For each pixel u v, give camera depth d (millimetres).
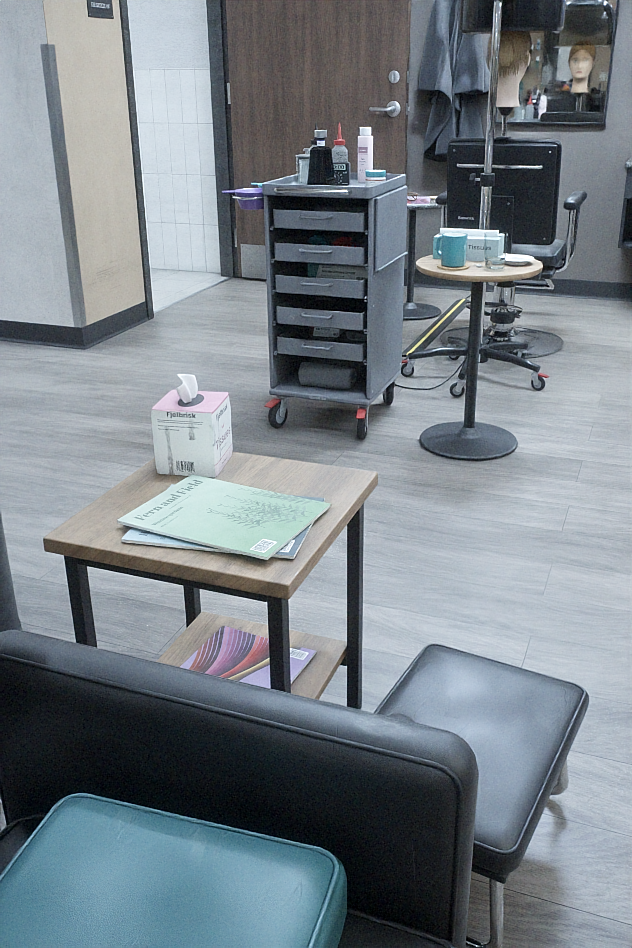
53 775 997
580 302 5012
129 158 4408
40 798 1023
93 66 4049
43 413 3456
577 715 1447
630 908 1388
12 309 4335
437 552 2423
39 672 954
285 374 3323
